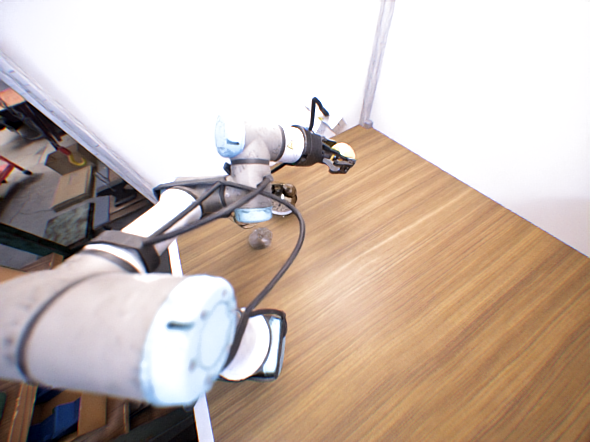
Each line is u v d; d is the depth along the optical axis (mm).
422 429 349
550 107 412
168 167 615
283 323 323
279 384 411
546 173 464
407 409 365
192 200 275
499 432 336
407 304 463
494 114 495
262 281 542
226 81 527
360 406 376
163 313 106
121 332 104
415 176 683
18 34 331
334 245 575
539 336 399
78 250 1862
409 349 415
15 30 328
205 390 118
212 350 125
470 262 498
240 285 544
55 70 376
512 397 356
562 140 419
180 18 407
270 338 287
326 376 408
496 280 467
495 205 579
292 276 539
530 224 532
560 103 399
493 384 369
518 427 336
